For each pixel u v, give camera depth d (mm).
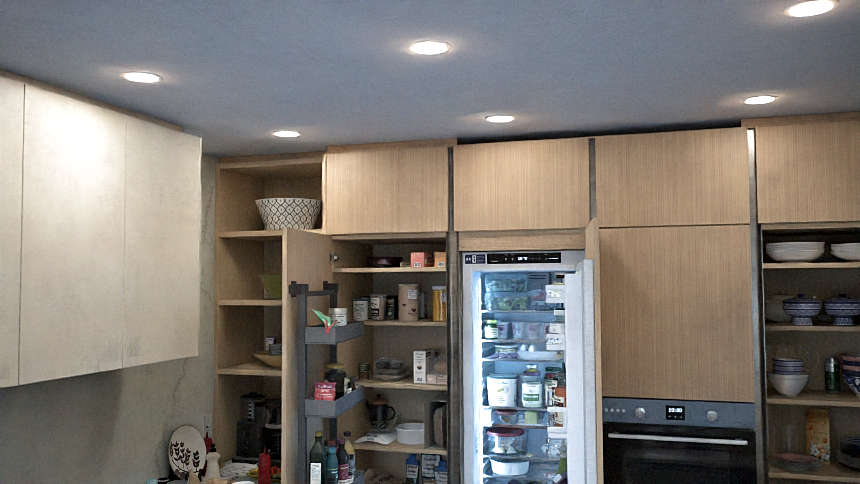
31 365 2278
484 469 3523
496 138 3414
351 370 3739
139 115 2864
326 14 1819
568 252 3244
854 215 2869
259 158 3812
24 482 2686
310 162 3712
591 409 2571
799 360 3211
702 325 3013
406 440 3667
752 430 2989
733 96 2659
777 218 2948
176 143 2982
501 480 3740
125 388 3196
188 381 3620
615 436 3041
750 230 3024
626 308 3104
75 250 2457
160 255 2873
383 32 1952
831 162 2900
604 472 3101
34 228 2299
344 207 3505
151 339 2813
